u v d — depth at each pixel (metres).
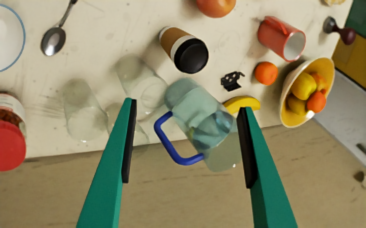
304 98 0.765
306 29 0.750
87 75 0.530
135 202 0.565
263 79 0.716
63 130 0.572
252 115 0.108
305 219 0.620
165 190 0.614
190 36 0.492
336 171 0.821
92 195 0.078
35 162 0.575
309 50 0.811
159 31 0.550
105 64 0.536
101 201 0.077
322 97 0.754
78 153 0.638
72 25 0.460
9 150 0.402
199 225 0.552
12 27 0.389
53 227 0.458
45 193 0.516
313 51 0.825
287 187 0.710
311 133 0.993
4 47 0.403
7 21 0.384
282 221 0.077
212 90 0.711
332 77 0.829
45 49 0.453
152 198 0.585
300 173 0.773
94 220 0.073
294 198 0.678
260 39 0.668
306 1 0.687
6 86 0.456
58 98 0.526
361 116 1.299
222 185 0.667
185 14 0.554
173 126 0.719
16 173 0.531
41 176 0.548
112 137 0.094
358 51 1.692
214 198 0.626
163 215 0.554
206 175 0.685
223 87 0.723
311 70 0.835
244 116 0.108
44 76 0.486
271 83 0.735
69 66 0.501
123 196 0.570
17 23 0.378
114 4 0.475
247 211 0.612
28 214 0.462
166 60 0.597
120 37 0.518
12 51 0.402
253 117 0.107
